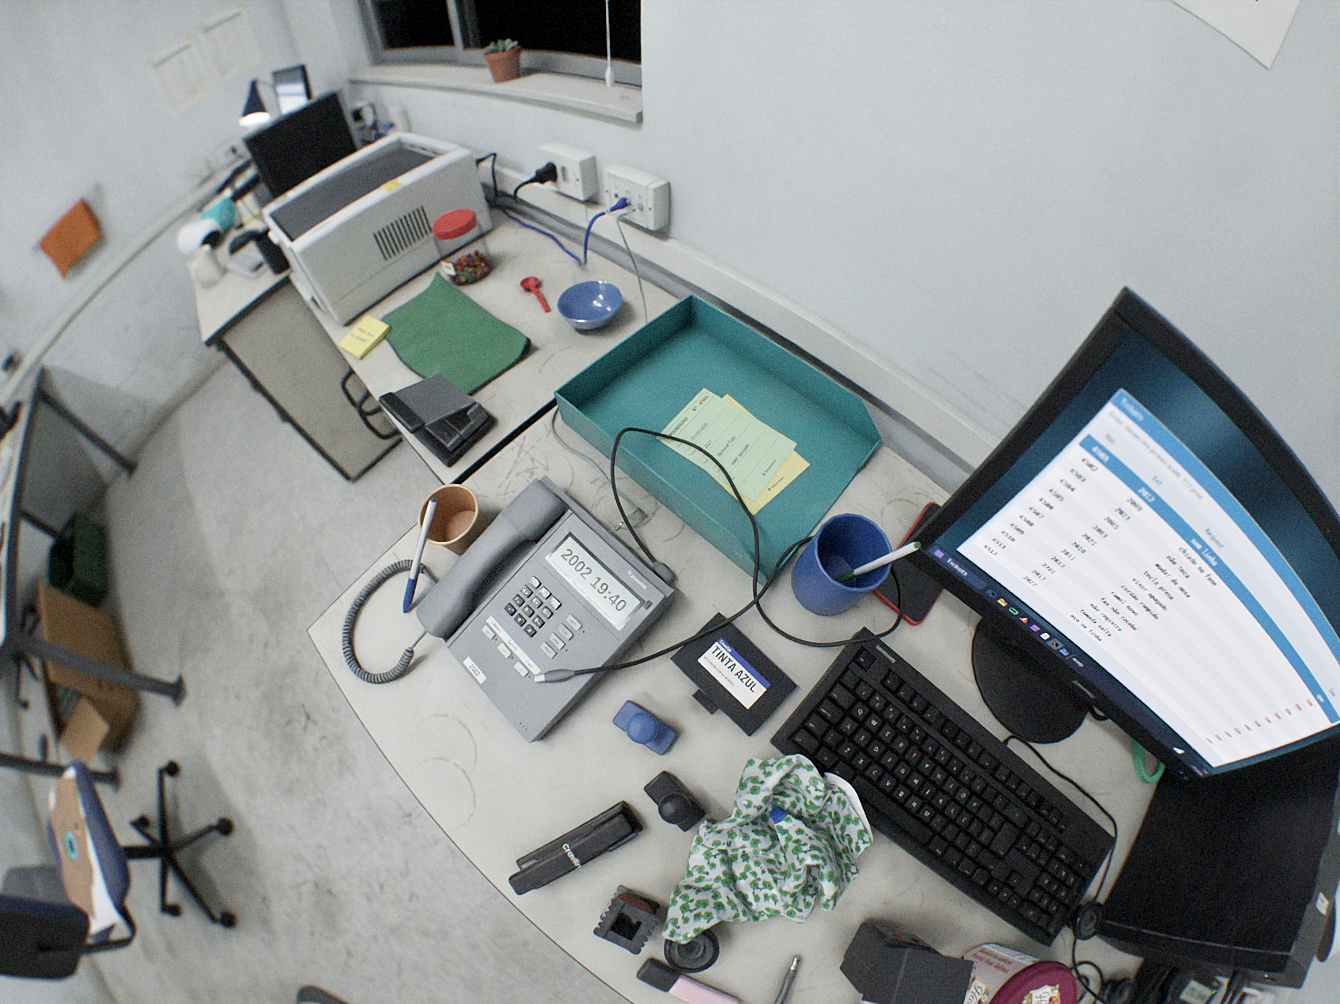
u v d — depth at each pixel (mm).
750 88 413
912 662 471
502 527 450
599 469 568
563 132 644
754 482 566
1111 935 256
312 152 841
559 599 448
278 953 630
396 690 433
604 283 684
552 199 769
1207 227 201
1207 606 222
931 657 474
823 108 383
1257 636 192
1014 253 360
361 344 661
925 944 279
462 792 390
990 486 320
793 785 384
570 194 701
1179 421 191
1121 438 227
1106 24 155
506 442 598
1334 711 132
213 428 1467
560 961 779
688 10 369
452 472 563
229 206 914
